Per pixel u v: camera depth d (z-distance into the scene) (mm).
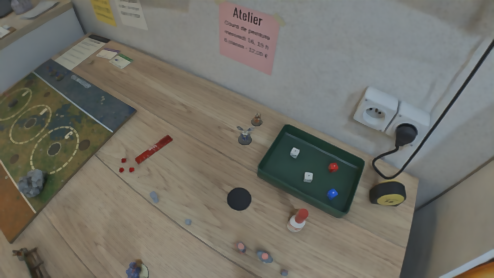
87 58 781
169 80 690
